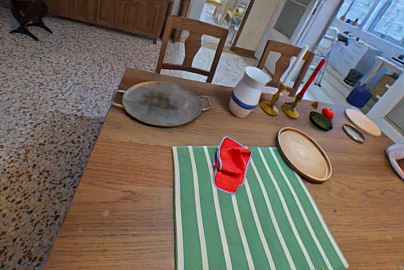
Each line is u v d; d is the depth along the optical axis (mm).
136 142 517
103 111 1403
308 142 710
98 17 2315
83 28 2378
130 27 2416
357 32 4124
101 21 2334
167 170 475
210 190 460
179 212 398
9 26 1930
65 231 320
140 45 2452
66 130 1183
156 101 676
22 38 1831
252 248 376
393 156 729
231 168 506
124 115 584
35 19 1947
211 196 448
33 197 848
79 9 2238
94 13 2280
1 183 852
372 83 3592
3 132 1047
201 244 360
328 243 422
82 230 328
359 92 2656
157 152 510
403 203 586
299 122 820
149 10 2347
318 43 2611
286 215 456
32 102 1274
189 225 382
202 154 543
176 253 337
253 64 2999
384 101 1413
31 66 1555
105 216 356
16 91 1305
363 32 3994
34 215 796
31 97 1304
